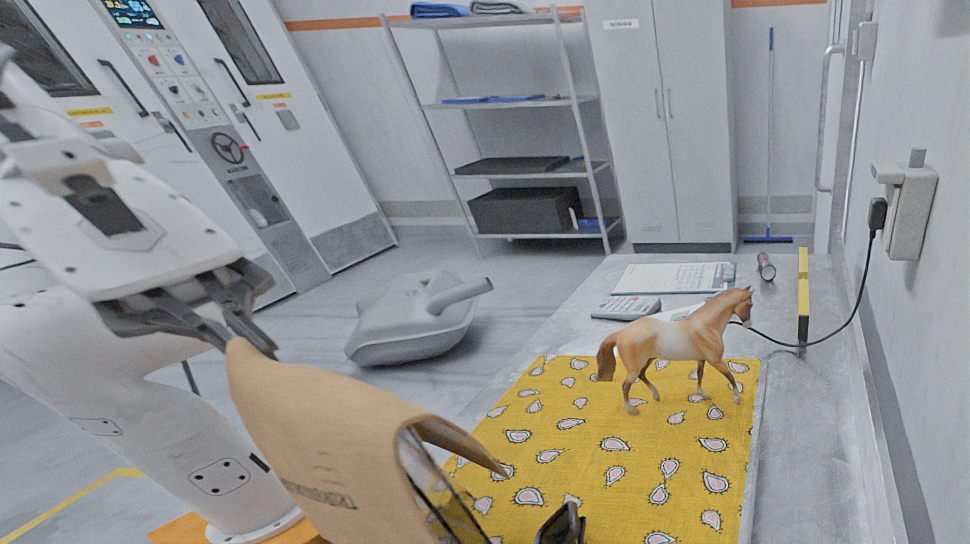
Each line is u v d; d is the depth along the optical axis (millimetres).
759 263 1220
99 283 319
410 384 2394
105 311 332
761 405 630
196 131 2794
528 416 625
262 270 387
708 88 3037
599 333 978
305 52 3514
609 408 633
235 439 570
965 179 518
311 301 3306
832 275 1186
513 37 3335
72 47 2304
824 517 572
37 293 434
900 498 739
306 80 3404
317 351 2711
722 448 561
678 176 3411
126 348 465
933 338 607
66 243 316
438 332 2356
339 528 377
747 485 513
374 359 2377
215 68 2871
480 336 2791
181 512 1743
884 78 1043
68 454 2038
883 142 1020
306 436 319
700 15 2797
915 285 706
